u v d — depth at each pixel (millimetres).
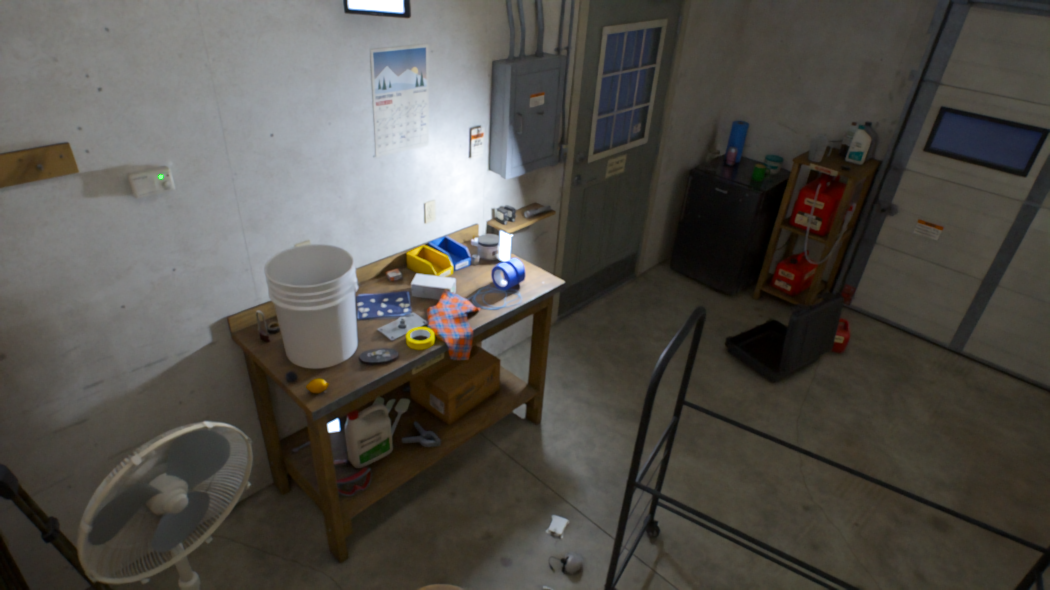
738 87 4608
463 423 3008
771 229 4554
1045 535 2938
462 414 3045
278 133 2258
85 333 2060
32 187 1793
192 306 2291
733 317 4375
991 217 3751
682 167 4607
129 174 1944
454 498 2924
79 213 1905
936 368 4004
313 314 2141
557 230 3778
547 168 3463
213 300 2342
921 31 3715
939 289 4089
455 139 2885
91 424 2200
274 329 2434
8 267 1830
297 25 2149
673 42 3855
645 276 4792
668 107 4090
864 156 3963
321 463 2308
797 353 3658
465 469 3075
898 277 4241
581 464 3146
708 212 4433
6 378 1946
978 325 4003
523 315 2834
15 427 2023
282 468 2811
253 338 2409
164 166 2013
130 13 1792
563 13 3032
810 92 4270
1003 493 3143
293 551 2643
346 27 2280
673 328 4217
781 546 2803
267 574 2549
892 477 3192
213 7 1939
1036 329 3790
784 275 4415
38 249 1866
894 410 3634
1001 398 3784
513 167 3061
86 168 1870
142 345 2216
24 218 1809
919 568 2748
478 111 2917
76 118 1801
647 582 2615
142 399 2299
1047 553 1907
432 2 2498
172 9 1862
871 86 4000
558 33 3089
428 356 2408
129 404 2271
